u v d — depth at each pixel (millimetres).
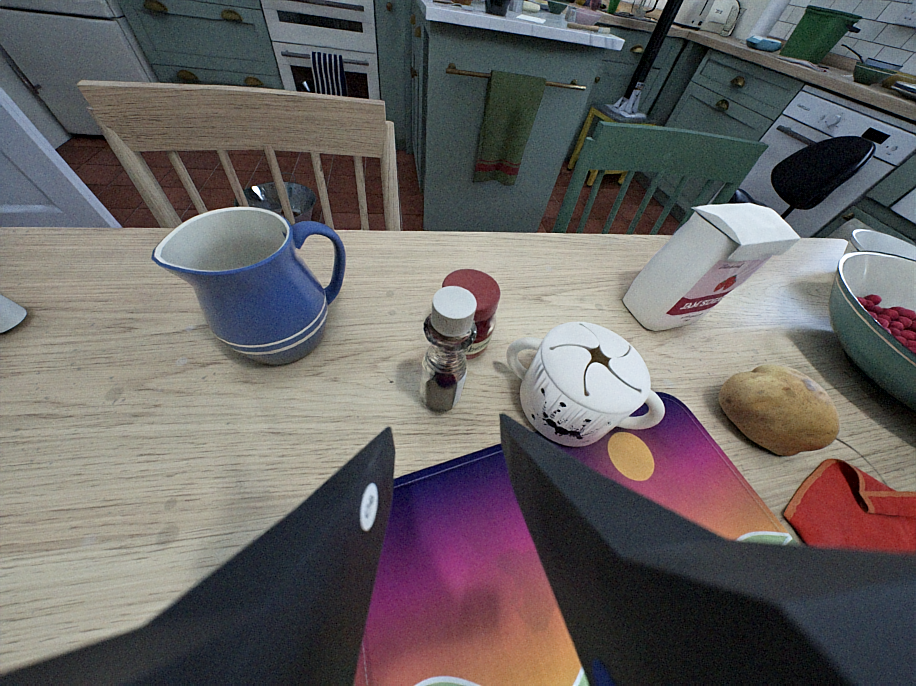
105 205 1517
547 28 1041
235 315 217
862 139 1148
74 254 331
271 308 224
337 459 239
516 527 224
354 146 480
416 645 180
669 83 2155
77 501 202
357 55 1812
